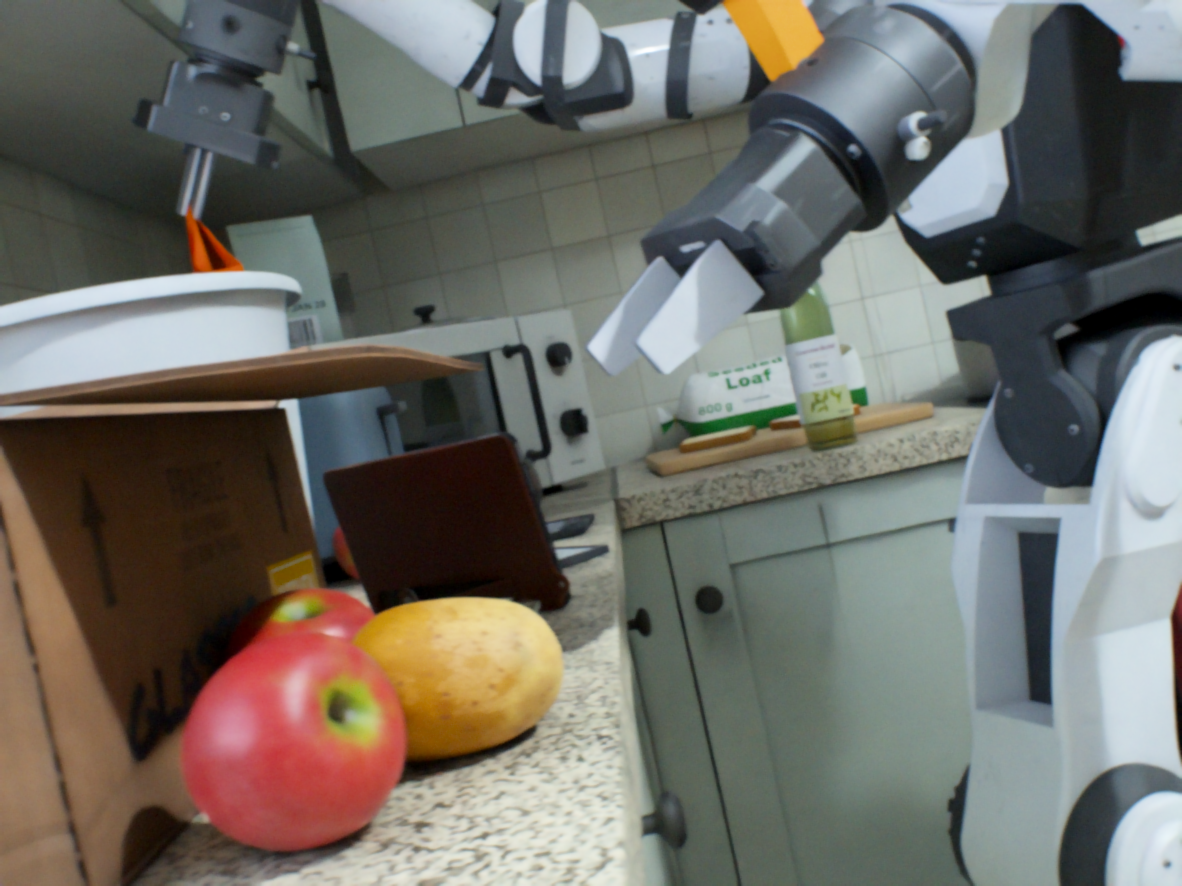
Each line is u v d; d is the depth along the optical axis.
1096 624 0.845
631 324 0.567
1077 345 0.892
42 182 1.428
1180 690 1.336
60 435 0.395
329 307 1.598
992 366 1.702
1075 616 0.832
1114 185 0.820
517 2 0.970
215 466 0.537
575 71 0.987
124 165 1.488
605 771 0.384
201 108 0.960
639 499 1.364
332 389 0.594
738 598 1.391
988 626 0.930
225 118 0.965
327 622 0.475
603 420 1.976
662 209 1.963
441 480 0.728
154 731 0.416
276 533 0.604
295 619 0.490
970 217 0.875
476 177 1.973
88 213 1.544
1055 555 0.910
